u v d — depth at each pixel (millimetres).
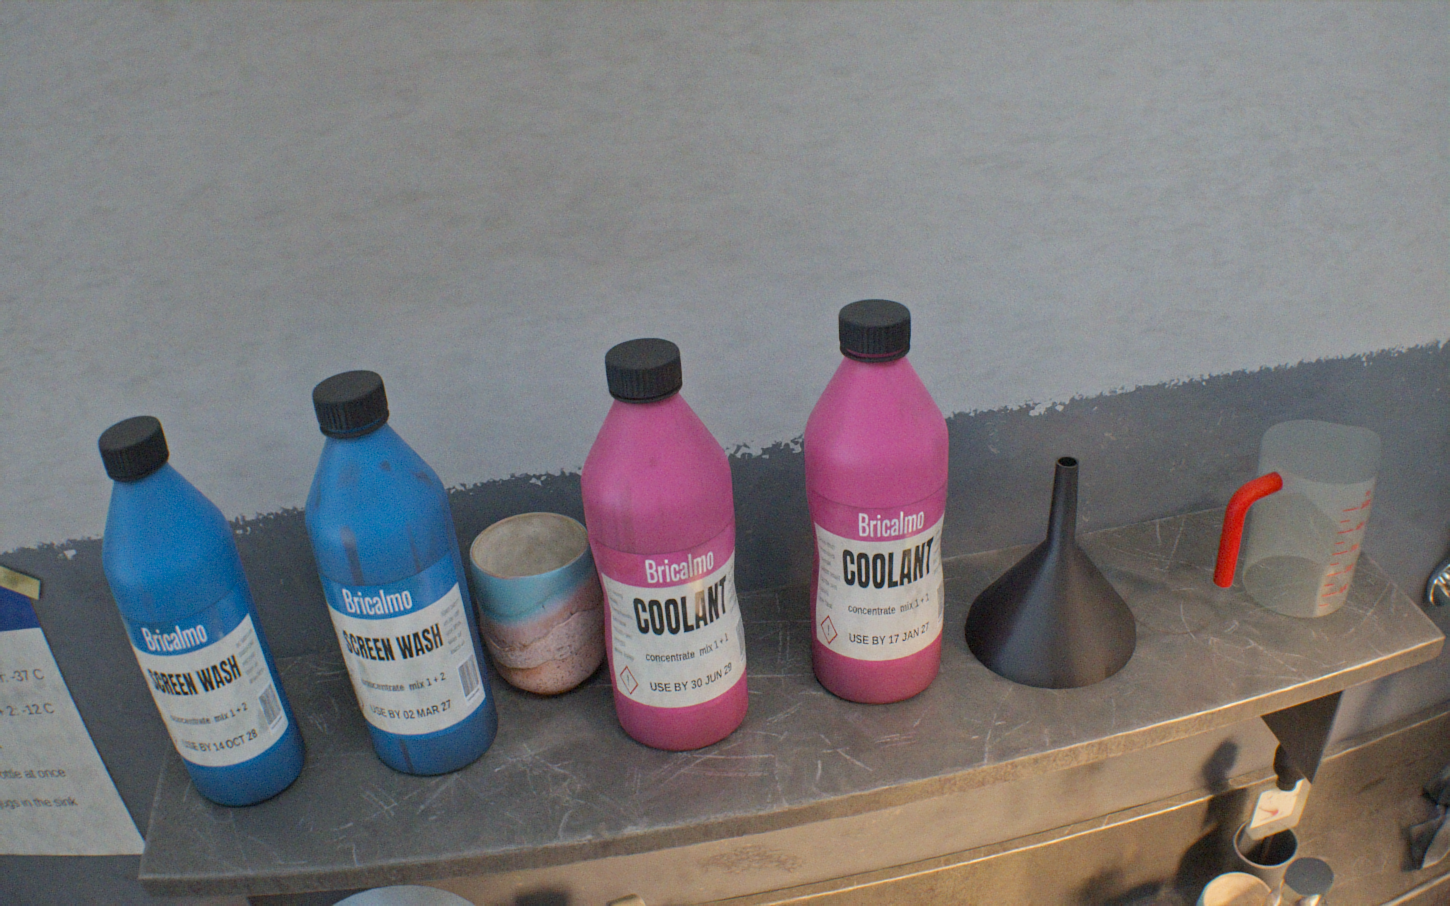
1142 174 767
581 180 701
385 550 621
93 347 682
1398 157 798
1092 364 831
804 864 1019
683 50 675
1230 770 1087
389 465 623
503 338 739
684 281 744
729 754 713
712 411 791
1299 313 846
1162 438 874
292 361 717
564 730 739
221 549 621
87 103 609
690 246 734
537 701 765
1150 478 890
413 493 630
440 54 648
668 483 629
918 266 770
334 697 774
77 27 585
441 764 697
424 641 655
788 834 996
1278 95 756
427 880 650
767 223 737
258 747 664
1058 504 737
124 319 679
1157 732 707
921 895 1047
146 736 828
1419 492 967
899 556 688
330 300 704
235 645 636
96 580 758
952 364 809
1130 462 878
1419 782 1172
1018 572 771
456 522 793
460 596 673
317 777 703
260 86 633
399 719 676
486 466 778
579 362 756
